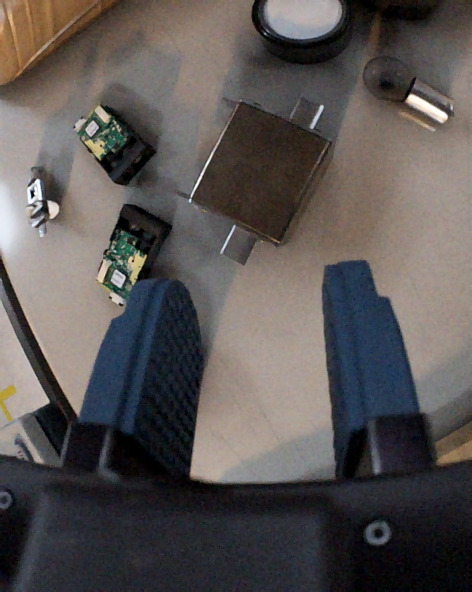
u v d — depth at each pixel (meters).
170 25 0.180
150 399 0.077
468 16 0.141
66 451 0.063
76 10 0.160
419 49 0.151
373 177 0.168
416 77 0.141
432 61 0.150
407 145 0.161
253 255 0.186
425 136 0.158
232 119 0.151
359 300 0.079
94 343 0.216
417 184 0.163
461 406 0.169
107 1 0.166
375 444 0.056
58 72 0.201
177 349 0.098
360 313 0.076
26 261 0.223
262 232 0.154
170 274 0.198
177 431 0.090
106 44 0.191
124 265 0.192
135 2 0.183
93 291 0.212
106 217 0.204
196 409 0.106
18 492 0.052
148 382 0.077
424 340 0.171
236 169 0.154
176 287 0.101
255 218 0.154
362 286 0.082
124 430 0.067
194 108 0.184
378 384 0.064
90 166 0.203
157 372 0.083
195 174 0.188
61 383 0.229
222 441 0.204
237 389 0.197
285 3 0.147
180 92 0.184
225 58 0.176
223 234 0.189
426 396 0.174
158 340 0.085
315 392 0.187
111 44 0.190
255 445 0.199
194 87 0.182
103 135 0.187
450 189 0.159
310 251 0.179
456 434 0.165
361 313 0.076
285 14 0.148
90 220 0.206
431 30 0.147
